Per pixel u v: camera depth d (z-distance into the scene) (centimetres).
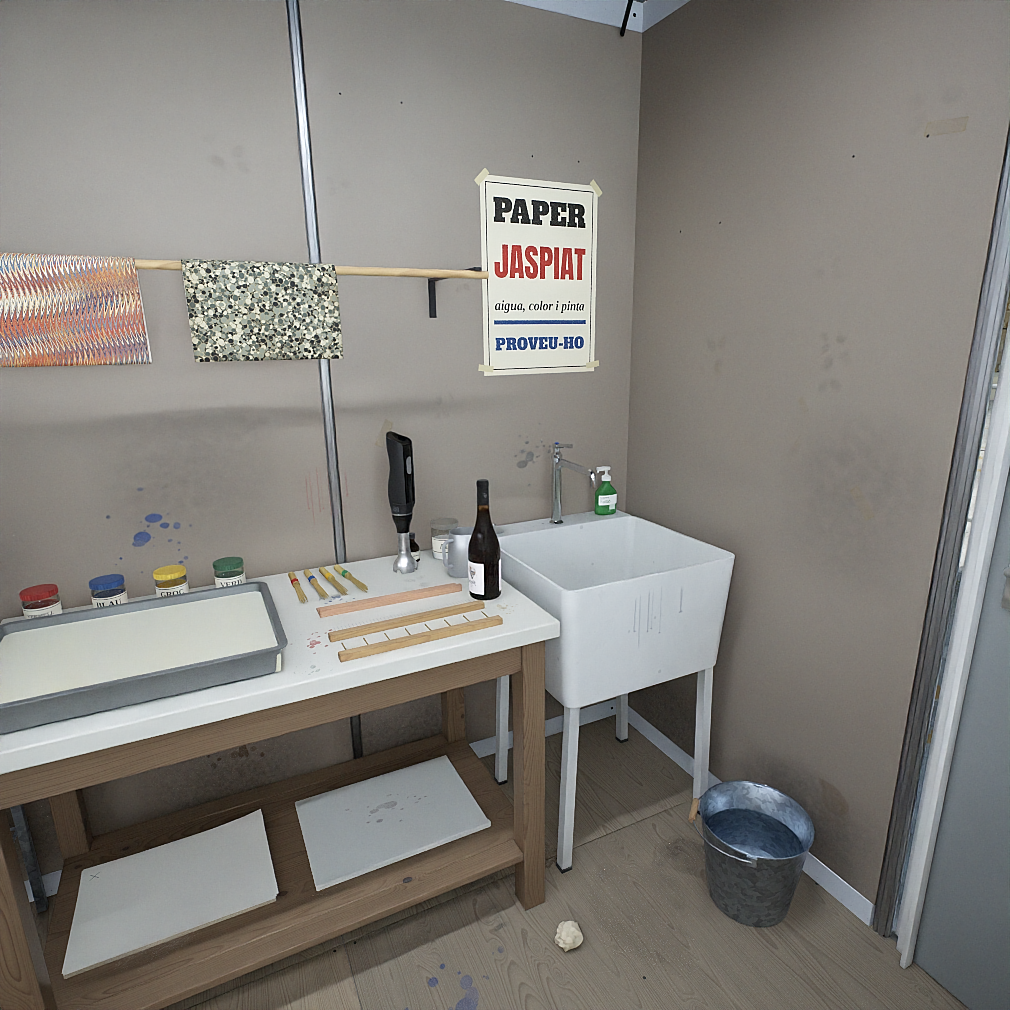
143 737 111.9
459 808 177.7
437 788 185.7
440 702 215.8
